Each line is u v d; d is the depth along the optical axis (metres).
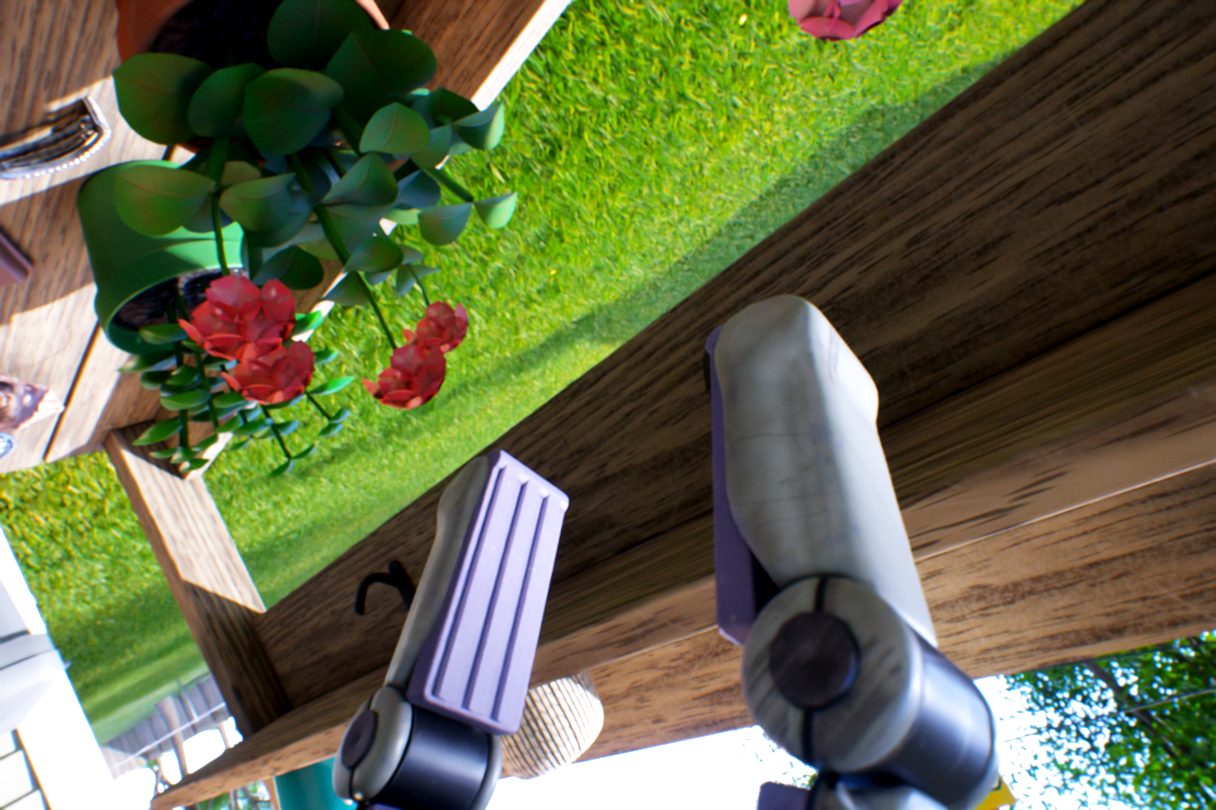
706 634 0.412
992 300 0.287
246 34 0.298
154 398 0.752
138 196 0.239
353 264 0.296
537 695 0.380
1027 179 0.271
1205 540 0.264
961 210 0.286
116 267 0.409
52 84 0.361
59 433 0.711
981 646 0.321
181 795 0.601
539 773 0.378
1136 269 0.258
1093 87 0.253
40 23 0.330
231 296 0.231
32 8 0.322
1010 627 0.312
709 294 0.360
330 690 0.706
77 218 0.455
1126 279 0.260
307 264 0.304
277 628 0.742
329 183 0.350
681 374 0.381
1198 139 0.240
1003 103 0.269
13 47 0.334
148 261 0.403
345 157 0.356
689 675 0.426
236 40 0.298
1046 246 0.272
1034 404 0.203
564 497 0.098
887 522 0.050
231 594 0.775
